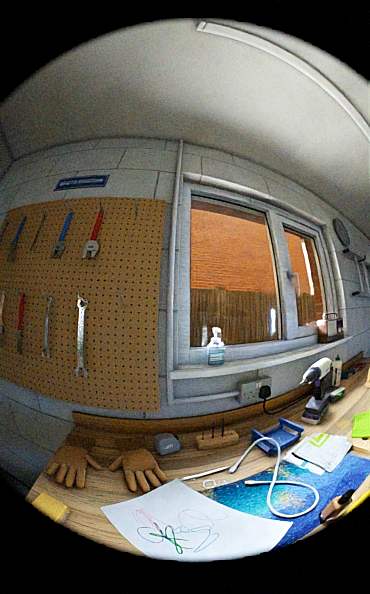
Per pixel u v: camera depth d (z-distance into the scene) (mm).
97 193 578
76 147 597
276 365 626
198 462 289
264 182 889
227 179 792
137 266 543
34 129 317
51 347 399
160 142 749
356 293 862
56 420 340
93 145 629
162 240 610
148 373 477
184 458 306
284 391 610
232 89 405
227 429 462
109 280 507
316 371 405
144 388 462
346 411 339
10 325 349
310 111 397
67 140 563
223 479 213
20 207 429
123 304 505
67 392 379
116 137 683
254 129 661
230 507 115
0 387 260
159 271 560
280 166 922
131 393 446
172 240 597
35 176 491
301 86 248
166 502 133
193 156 777
